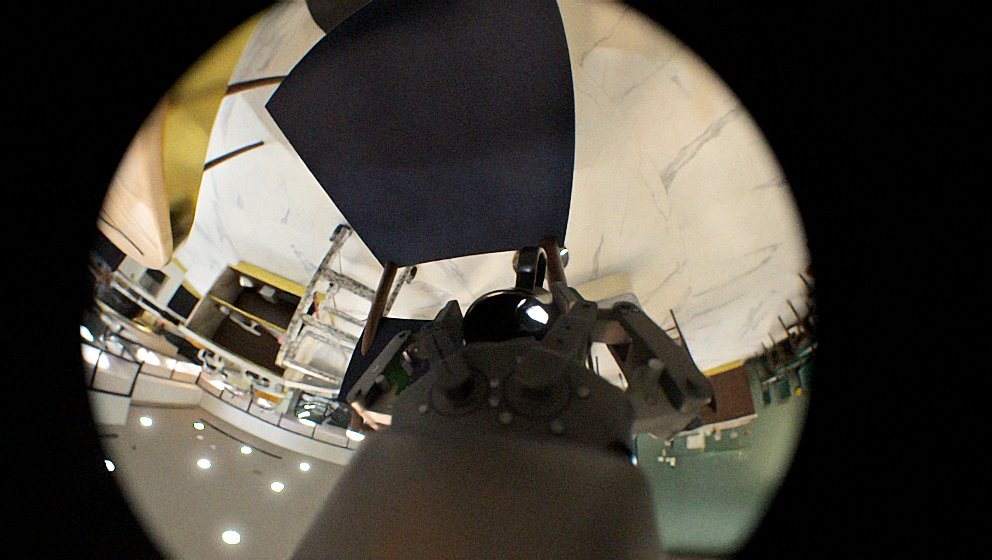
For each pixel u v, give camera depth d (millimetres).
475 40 62
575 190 492
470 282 1070
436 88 115
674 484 1249
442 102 130
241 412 3469
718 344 851
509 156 177
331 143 172
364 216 293
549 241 263
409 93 121
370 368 89
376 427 78
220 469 1426
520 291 109
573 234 649
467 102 127
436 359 70
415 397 63
